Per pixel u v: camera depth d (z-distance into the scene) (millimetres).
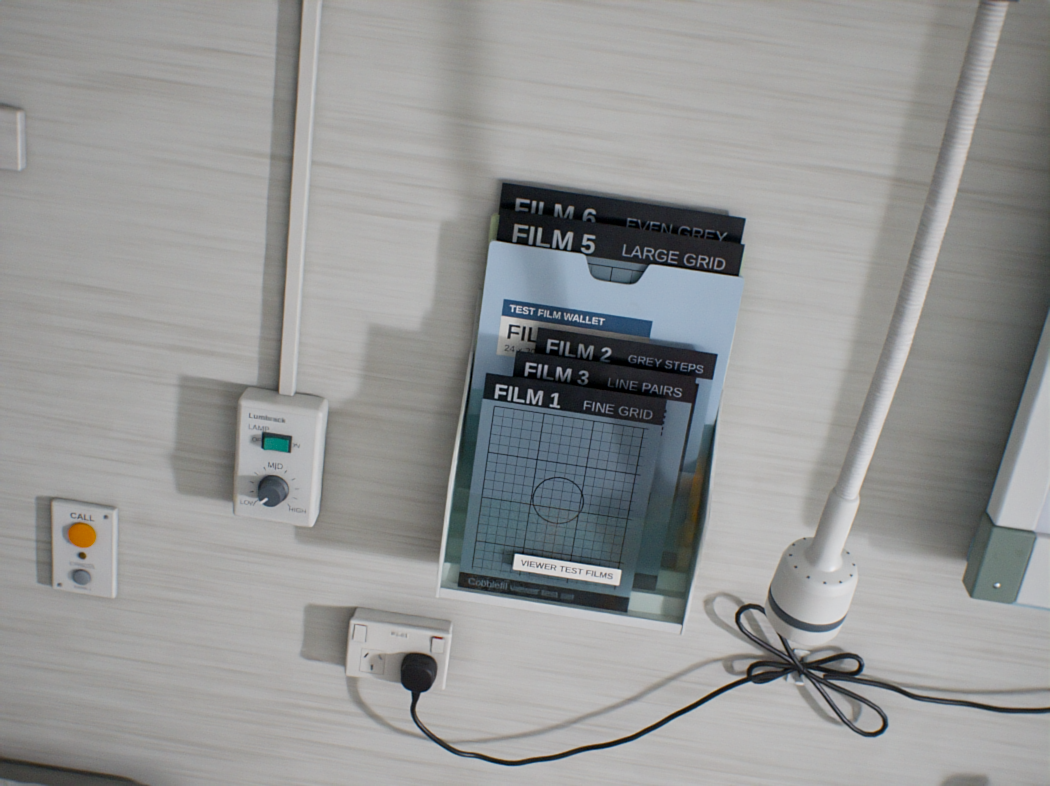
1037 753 1498
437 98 1258
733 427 1369
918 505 1387
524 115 1258
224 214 1321
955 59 1206
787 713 1504
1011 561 1270
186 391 1402
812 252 1288
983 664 1458
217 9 1241
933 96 1221
